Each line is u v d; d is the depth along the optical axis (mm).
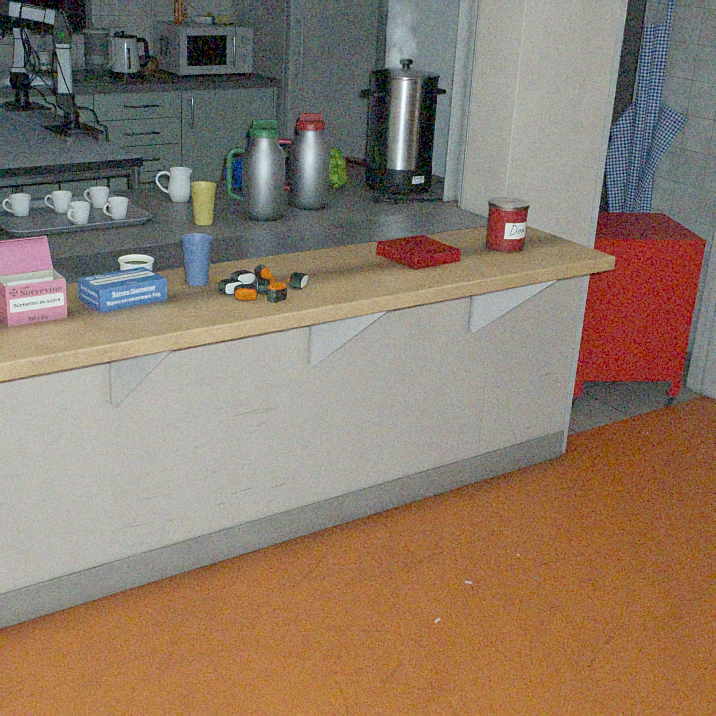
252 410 3030
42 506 2748
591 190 3525
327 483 3289
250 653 2749
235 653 2745
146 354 2289
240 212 3291
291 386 3081
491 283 2808
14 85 4834
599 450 3951
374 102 3547
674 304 4164
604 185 7402
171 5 6237
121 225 3068
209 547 3092
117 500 2872
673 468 3848
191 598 2957
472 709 2596
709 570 3232
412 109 3501
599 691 2684
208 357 2885
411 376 3341
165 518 2983
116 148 4320
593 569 3202
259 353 2977
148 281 2459
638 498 3626
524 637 2874
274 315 2449
